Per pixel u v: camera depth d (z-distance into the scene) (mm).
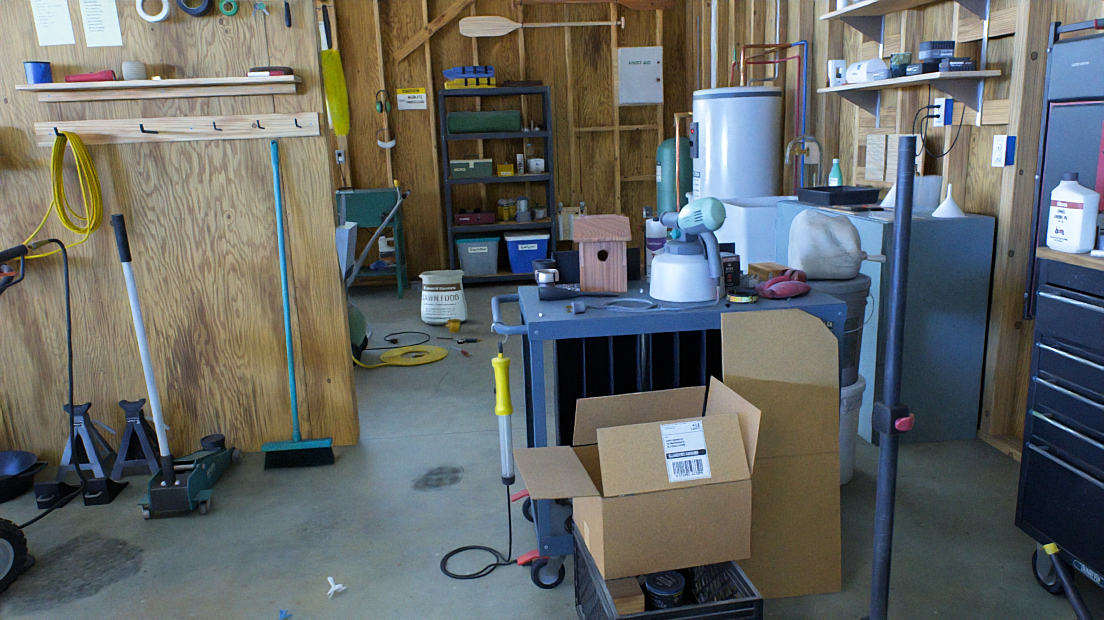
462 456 3230
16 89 2831
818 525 2167
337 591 2272
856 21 3736
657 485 1772
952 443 3170
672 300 2211
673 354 2725
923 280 3034
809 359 2117
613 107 7065
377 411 3808
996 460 2997
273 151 3074
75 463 2601
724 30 6257
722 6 6214
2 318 3134
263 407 3323
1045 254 2007
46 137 2987
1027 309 2833
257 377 3292
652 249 2460
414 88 6893
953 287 3054
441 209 7131
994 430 3135
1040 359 2064
